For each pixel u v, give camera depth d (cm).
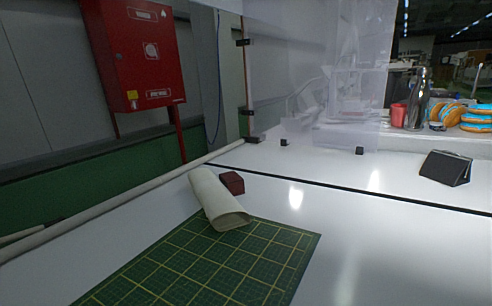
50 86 191.8
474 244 44.7
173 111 260.1
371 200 61.5
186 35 301.8
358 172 78.2
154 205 65.2
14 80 173.4
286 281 39.0
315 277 39.7
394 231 49.5
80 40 204.8
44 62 186.4
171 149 292.9
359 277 39.1
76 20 200.3
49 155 189.0
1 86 168.2
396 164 82.7
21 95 177.8
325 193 66.3
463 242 45.4
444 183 66.9
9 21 166.6
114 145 227.3
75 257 47.4
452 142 85.2
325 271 40.7
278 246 46.9
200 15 290.7
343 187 68.7
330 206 59.9
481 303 33.7
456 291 35.8
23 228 180.6
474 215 53.1
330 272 40.5
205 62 311.6
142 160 260.3
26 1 172.5
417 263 41.2
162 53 224.2
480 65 101.6
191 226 54.8
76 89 207.5
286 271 40.9
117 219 59.6
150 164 269.9
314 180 74.5
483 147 80.9
